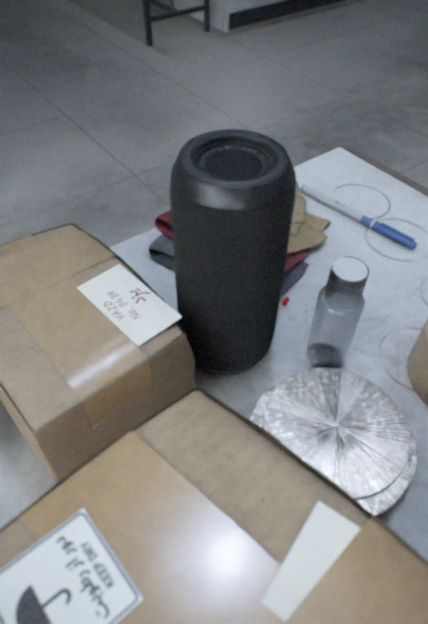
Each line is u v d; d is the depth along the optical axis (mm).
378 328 438
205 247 295
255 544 152
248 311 335
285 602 141
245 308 332
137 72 2541
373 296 465
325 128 2174
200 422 183
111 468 168
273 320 368
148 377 310
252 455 174
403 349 422
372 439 339
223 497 163
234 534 154
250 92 2407
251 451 175
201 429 181
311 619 139
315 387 367
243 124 2185
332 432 342
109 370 292
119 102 2305
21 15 3096
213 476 168
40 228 1660
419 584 145
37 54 2676
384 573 147
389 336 431
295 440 338
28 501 328
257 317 344
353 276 335
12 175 1874
